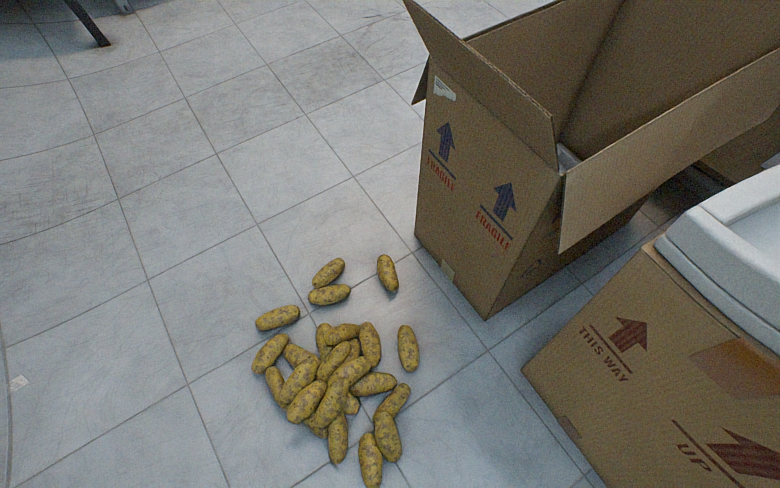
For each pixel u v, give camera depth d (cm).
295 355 90.7
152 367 92.8
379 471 79.7
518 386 90.4
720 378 45.6
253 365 90.4
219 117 133.0
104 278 104.2
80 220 113.3
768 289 38.4
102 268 105.7
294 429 86.3
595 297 58.1
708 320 43.4
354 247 108.3
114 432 86.1
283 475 82.0
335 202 115.7
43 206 115.7
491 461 83.0
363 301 100.6
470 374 91.8
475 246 83.0
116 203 116.1
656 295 47.9
